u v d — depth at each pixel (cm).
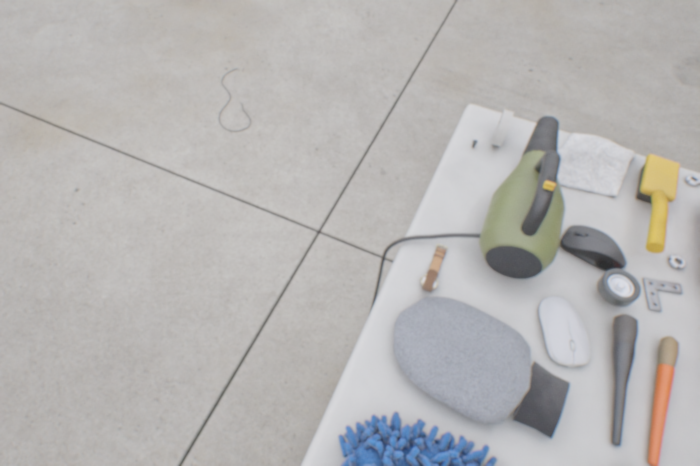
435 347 70.5
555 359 72.9
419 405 69.7
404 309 75.6
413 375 69.2
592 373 72.8
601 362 73.9
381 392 70.6
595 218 89.9
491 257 77.1
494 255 76.4
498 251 75.4
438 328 72.2
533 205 70.7
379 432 67.5
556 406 67.1
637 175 96.3
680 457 66.4
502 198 79.6
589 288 81.3
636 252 85.6
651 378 72.5
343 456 63.9
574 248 83.3
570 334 73.6
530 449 66.5
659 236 79.8
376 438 62.5
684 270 83.6
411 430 65.9
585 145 96.3
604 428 68.3
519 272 76.9
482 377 68.1
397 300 79.3
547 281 81.9
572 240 84.2
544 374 69.9
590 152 95.5
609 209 91.1
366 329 76.4
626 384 70.0
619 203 92.0
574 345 72.7
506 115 95.3
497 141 96.9
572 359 72.5
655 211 83.8
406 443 62.7
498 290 80.7
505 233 74.6
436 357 69.7
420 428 64.8
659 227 81.0
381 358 73.5
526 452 66.3
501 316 78.0
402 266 83.1
